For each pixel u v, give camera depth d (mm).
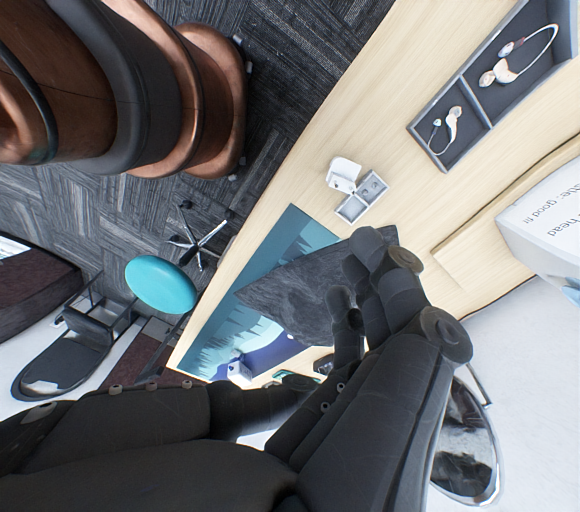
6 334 1107
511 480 216
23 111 177
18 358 1113
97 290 1649
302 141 203
